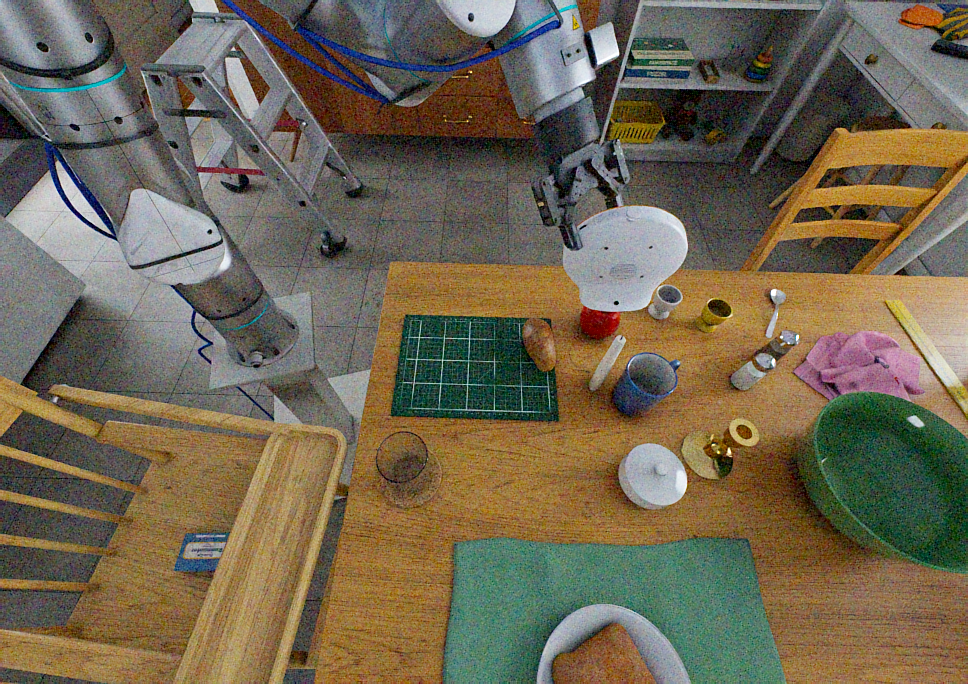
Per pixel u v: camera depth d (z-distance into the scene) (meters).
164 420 1.495
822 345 0.795
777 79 1.954
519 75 0.456
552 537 0.615
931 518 0.603
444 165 2.291
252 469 0.851
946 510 0.599
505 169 2.278
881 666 0.538
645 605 0.569
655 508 0.602
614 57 0.463
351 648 0.542
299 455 0.681
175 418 0.685
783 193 2.056
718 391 0.744
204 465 0.854
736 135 2.259
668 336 0.805
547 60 0.436
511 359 0.771
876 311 0.842
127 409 0.673
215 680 0.528
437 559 0.598
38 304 1.570
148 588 0.739
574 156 0.508
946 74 1.359
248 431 0.701
